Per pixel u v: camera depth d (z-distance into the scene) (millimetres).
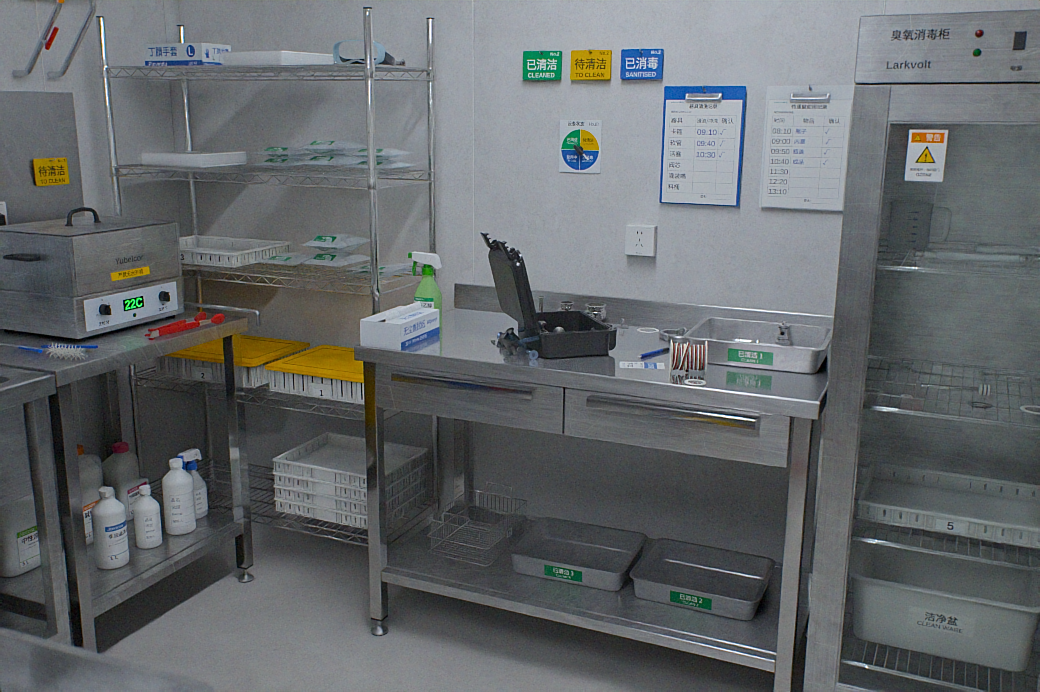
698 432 2323
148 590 3124
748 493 2937
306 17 3215
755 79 2681
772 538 2936
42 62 2990
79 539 2540
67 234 2607
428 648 2798
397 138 3171
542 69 2906
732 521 2977
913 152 2020
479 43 2987
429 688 2607
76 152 3131
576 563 2865
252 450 3704
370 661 2732
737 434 2284
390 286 3300
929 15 1958
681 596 2610
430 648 2798
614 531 2946
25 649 1152
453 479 3360
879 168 2053
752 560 2782
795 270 2744
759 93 2684
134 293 2822
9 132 2911
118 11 3227
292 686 2614
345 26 3163
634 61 2790
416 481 3238
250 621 2940
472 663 2725
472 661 2734
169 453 3645
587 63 2846
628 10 2783
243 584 3165
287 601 3058
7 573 2762
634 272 2938
